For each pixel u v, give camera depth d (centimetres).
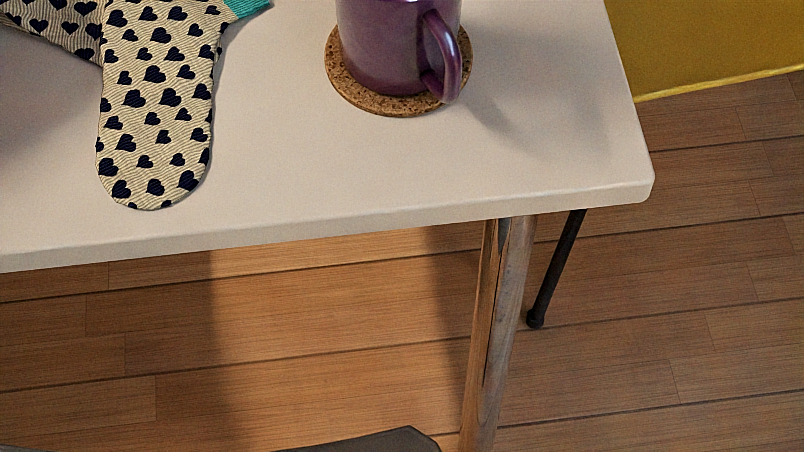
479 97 75.0
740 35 114.1
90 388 143.8
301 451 93.4
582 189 71.3
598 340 147.5
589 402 143.0
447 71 67.4
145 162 71.8
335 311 149.6
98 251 69.9
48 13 77.2
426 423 141.5
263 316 149.2
